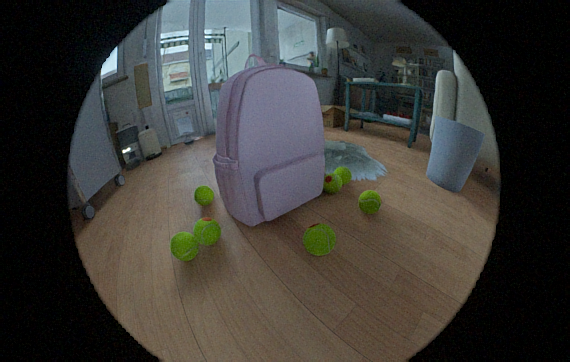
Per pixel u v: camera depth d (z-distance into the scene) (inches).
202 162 32.20
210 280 9.45
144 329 4.48
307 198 15.93
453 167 14.90
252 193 12.94
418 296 6.41
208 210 17.07
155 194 20.76
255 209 13.86
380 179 21.46
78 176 10.88
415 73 93.05
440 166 17.29
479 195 13.84
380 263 9.81
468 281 4.93
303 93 11.64
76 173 10.34
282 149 12.88
